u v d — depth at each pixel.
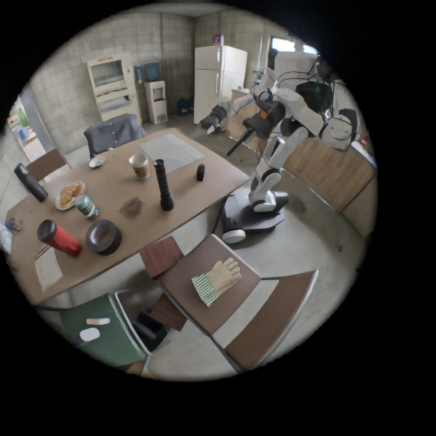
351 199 1.011
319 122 0.292
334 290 0.692
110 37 1.346
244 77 1.978
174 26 1.703
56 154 0.926
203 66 1.810
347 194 1.052
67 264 0.382
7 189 0.583
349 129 0.197
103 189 0.634
